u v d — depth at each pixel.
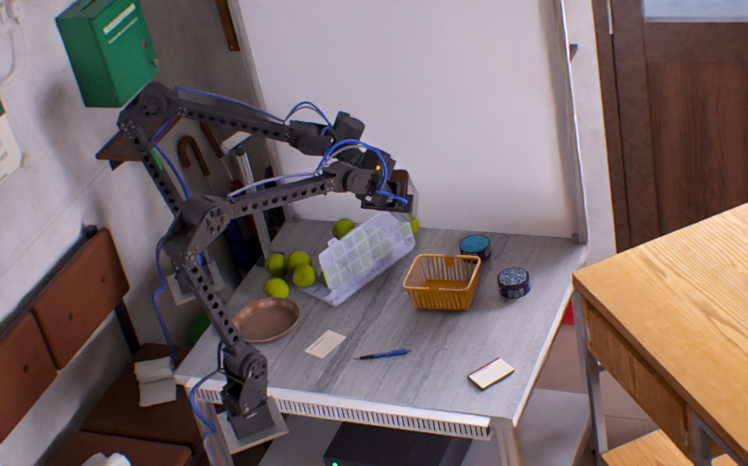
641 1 3.436
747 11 5.793
